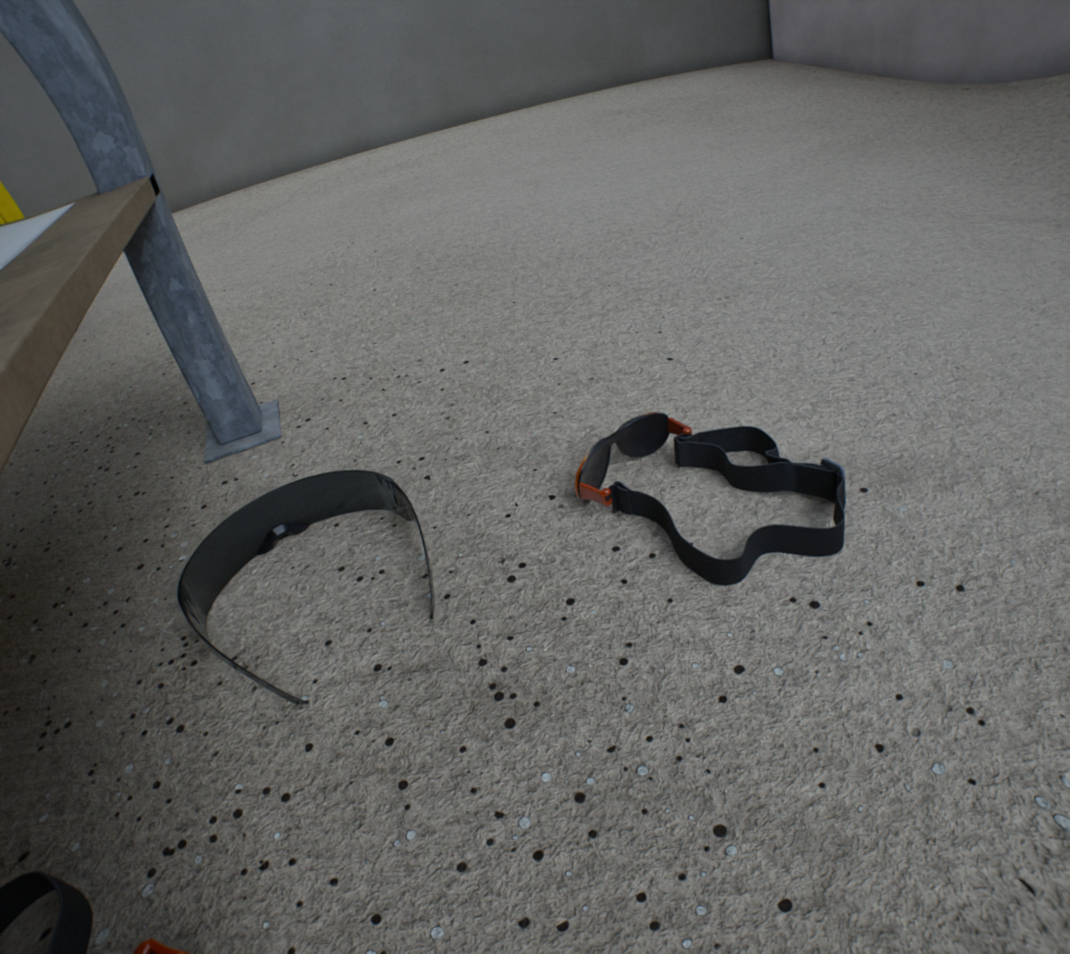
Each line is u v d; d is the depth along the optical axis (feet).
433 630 1.293
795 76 5.098
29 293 0.869
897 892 0.784
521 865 0.920
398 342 2.351
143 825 1.049
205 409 1.905
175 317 1.746
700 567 1.258
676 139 3.880
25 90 4.331
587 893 0.872
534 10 5.160
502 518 1.512
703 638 1.167
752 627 1.165
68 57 1.364
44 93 4.360
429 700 1.170
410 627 1.310
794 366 1.780
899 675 1.032
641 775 0.996
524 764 1.045
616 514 1.454
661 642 1.176
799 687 1.058
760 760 0.976
